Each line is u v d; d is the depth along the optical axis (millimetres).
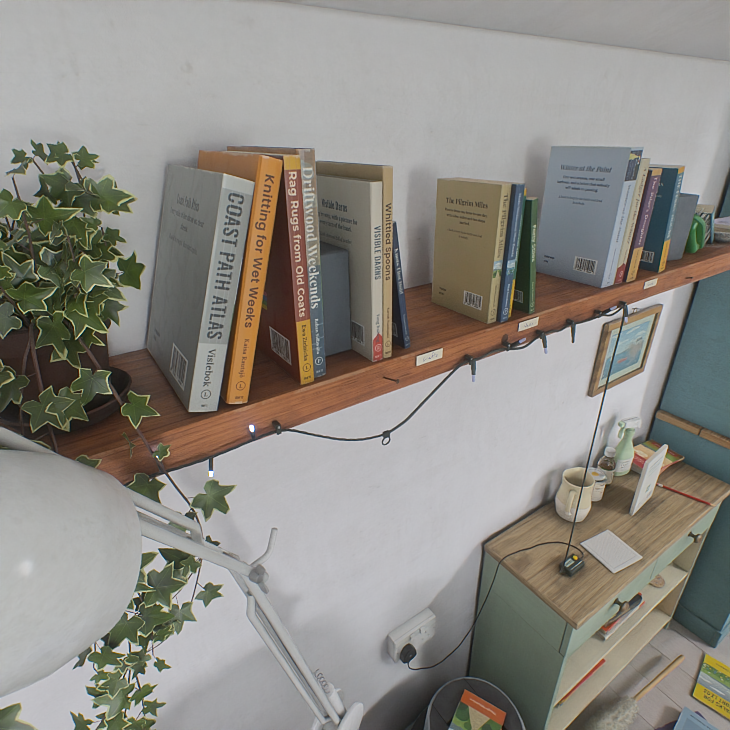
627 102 1049
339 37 648
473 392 1121
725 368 1584
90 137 534
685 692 1721
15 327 406
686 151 1265
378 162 753
